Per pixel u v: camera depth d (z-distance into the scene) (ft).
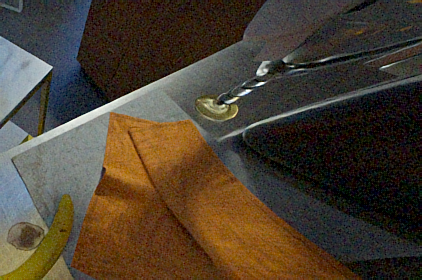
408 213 1.203
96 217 1.156
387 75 1.520
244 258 1.105
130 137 1.362
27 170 1.267
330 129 1.163
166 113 1.446
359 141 1.149
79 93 5.238
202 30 2.748
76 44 5.942
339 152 1.181
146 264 1.069
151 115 1.438
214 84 1.557
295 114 1.226
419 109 1.081
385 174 1.166
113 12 3.697
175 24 2.943
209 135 1.378
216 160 1.304
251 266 1.095
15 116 4.942
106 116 1.432
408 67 1.228
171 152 1.290
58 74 5.485
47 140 1.352
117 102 1.492
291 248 1.139
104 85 4.684
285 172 1.297
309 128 1.189
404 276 1.151
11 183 1.242
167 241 1.114
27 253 1.093
